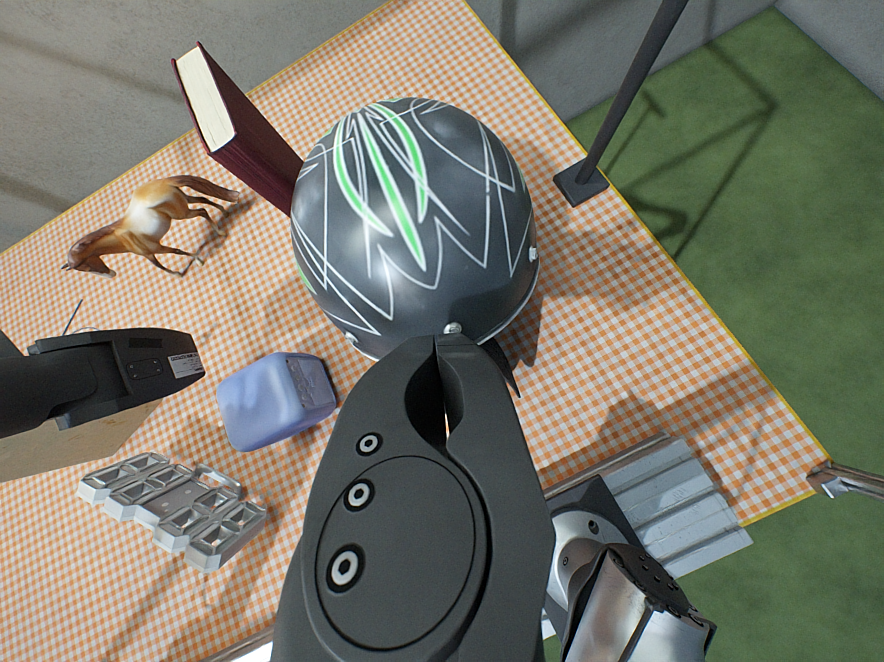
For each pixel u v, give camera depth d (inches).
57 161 25.24
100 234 15.31
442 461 3.03
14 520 19.60
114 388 10.44
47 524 19.11
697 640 7.16
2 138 22.52
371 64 21.06
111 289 21.63
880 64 43.11
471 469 2.92
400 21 21.28
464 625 2.05
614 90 50.93
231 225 20.73
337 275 7.77
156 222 16.58
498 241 7.64
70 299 22.16
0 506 20.00
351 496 2.80
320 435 16.97
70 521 18.85
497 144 8.53
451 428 5.94
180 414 18.81
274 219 20.18
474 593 2.10
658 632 7.27
